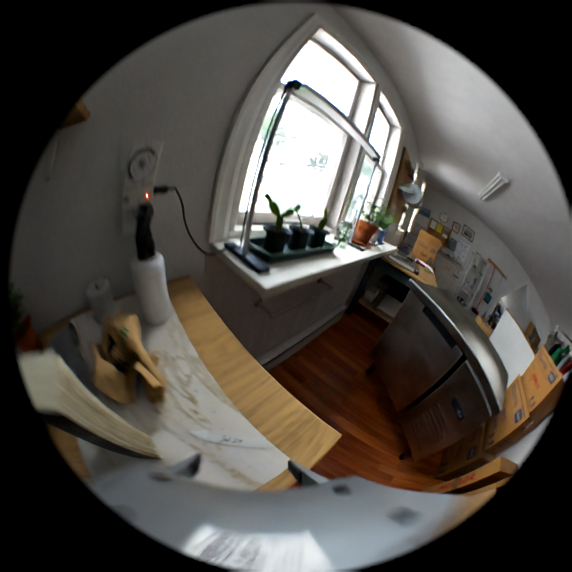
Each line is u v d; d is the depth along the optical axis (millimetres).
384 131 878
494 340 1055
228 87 161
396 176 1166
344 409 954
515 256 1177
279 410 207
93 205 117
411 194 1220
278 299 825
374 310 1721
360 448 695
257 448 149
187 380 199
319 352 1358
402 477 402
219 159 308
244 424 175
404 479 377
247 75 148
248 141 324
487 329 1287
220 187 342
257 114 270
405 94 415
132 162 119
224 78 126
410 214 1887
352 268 1401
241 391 217
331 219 862
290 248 486
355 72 279
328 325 1506
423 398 650
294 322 1099
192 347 250
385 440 734
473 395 317
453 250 2663
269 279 335
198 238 393
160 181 237
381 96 458
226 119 240
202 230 390
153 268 209
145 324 242
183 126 184
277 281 337
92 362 109
